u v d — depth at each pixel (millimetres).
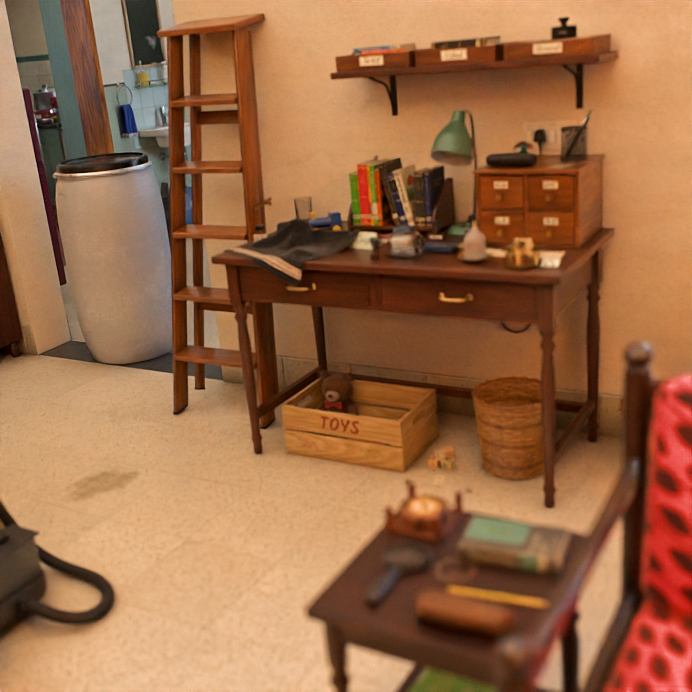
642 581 1569
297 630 2291
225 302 3460
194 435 3496
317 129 3377
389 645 1476
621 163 2867
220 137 3611
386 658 2160
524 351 3252
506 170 2716
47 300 4650
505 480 2940
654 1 2668
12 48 4321
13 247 4450
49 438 3591
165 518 2898
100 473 3251
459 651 1373
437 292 2695
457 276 2600
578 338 3133
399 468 3050
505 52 2716
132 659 2239
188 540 2756
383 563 1615
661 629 1521
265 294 3024
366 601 1495
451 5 2973
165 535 2796
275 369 3580
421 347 3463
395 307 2786
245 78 3277
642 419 1570
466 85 3036
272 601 2419
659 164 2811
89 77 6675
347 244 2945
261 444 3284
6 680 2205
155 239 4253
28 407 3934
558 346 3180
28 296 4541
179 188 3528
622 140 2843
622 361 3080
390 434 3022
